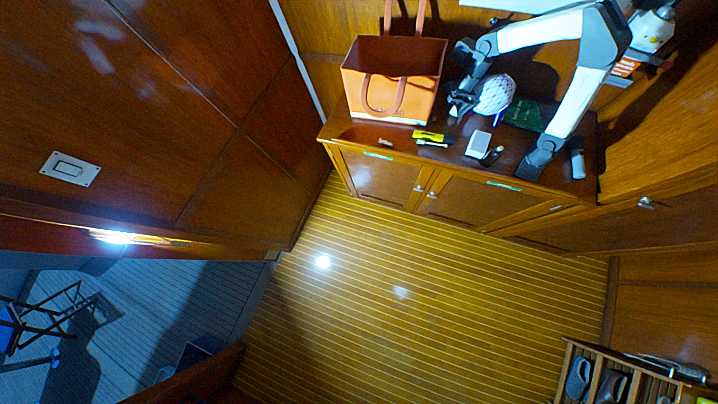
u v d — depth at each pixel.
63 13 0.276
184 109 0.569
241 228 0.981
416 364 1.224
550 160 0.576
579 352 1.063
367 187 1.207
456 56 0.555
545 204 0.701
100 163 0.433
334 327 1.354
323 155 1.541
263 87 0.808
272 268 1.540
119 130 0.447
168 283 1.608
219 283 1.554
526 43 0.408
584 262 1.278
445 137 0.685
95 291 1.675
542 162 0.591
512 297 1.275
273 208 1.176
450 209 1.100
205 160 0.692
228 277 1.561
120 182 0.485
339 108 0.812
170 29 0.457
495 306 1.272
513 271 1.324
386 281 1.410
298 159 1.244
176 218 0.662
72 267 1.719
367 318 1.348
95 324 1.570
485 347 1.205
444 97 0.766
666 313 0.832
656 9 0.338
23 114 0.287
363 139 0.747
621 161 0.524
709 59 0.304
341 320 1.364
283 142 1.056
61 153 0.361
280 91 0.904
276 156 1.038
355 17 0.654
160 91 0.496
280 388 1.268
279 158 1.066
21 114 0.284
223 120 0.701
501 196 0.771
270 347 1.360
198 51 0.540
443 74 0.759
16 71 0.254
